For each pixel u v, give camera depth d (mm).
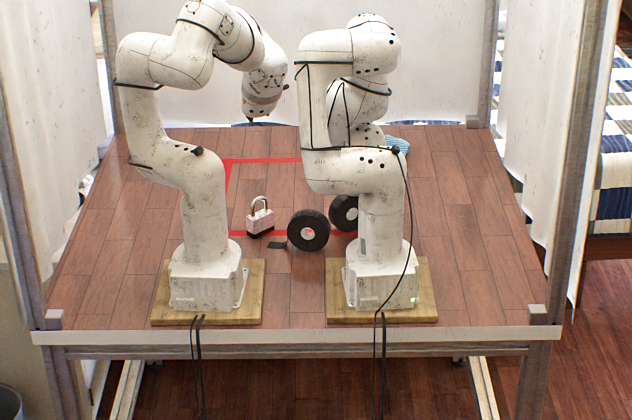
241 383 2679
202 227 1641
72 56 2044
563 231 1562
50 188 1842
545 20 1788
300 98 1575
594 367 2714
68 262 1860
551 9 1757
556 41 1762
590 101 1443
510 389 2638
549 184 1818
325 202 2054
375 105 1706
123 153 2276
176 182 1616
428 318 1668
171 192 2103
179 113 2406
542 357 1711
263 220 1924
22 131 1662
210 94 2367
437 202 2047
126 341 1680
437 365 2735
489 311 1700
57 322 1661
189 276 1650
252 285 1756
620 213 2714
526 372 1728
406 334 1671
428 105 2395
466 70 2332
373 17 1631
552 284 1617
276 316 1697
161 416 2563
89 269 1838
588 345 2802
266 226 1937
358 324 1673
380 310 1682
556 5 1740
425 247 1890
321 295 1752
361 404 2596
